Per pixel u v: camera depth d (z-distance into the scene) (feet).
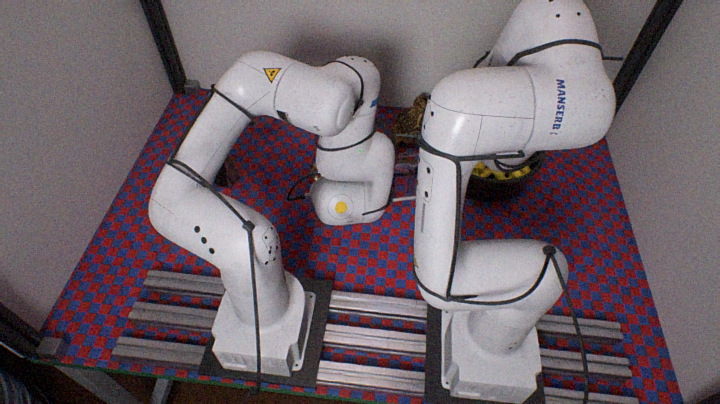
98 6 2.760
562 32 1.418
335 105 1.880
